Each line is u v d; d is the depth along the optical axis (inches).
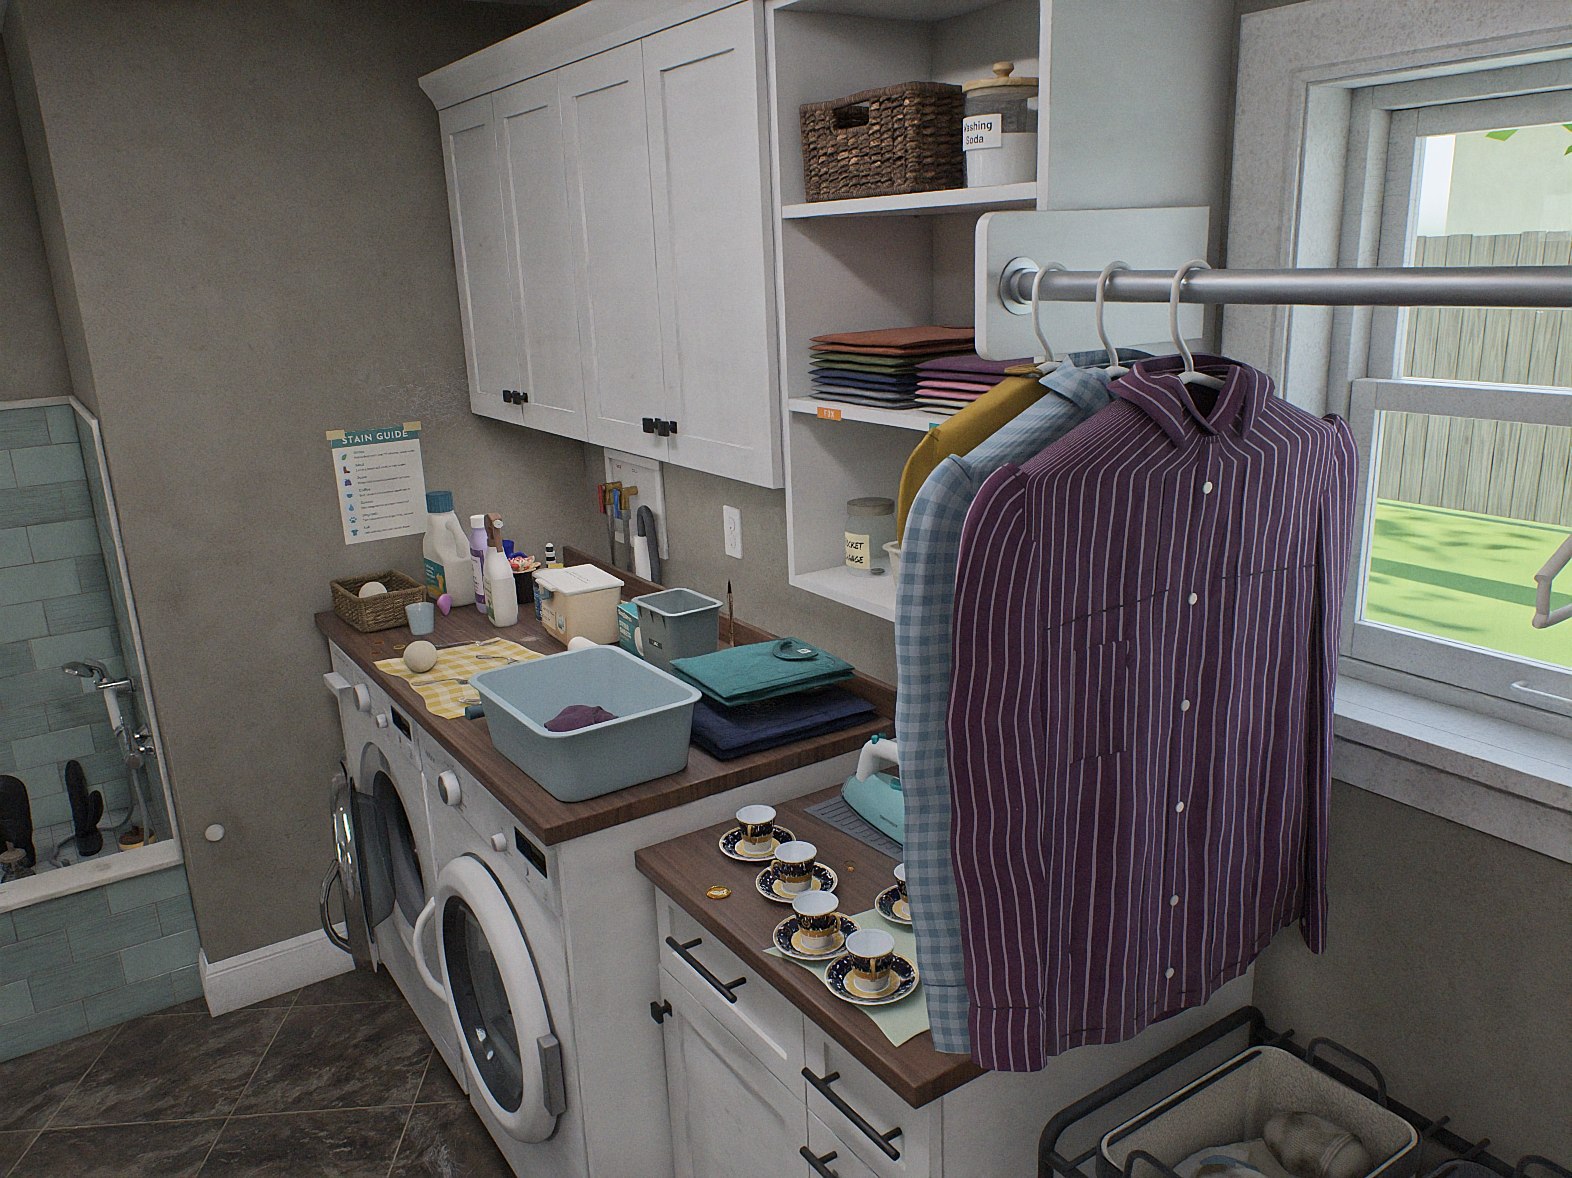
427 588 125.11
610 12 79.75
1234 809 52.53
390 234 115.72
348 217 113.33
